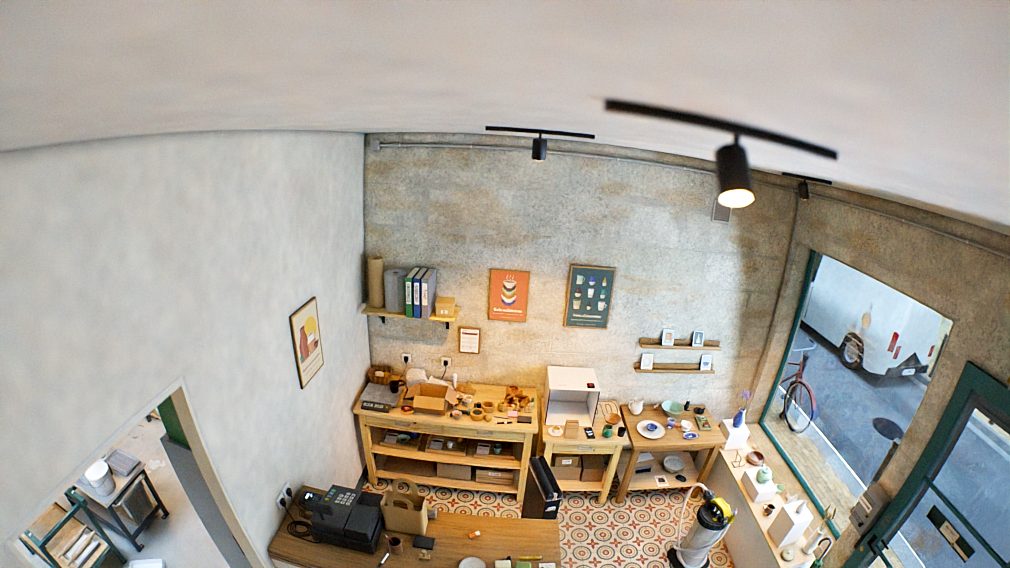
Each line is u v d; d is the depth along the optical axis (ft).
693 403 11.839
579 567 8.683
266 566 5.313
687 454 12.035
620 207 10.087
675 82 1.289
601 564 8.741
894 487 4.754
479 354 11.571
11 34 0.275
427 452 10.840
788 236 9.998
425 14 0.796
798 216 9.619
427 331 11.418
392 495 6.054
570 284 10.724
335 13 0.738
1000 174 0.715
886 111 0.761
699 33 0.714
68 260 2.219
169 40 0.660
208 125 3.336
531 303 11.022
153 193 3.334
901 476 4.660
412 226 10.512
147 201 3.256
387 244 10.689
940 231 4.419
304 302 7.515
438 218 10.413
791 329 10.524
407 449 10.846
